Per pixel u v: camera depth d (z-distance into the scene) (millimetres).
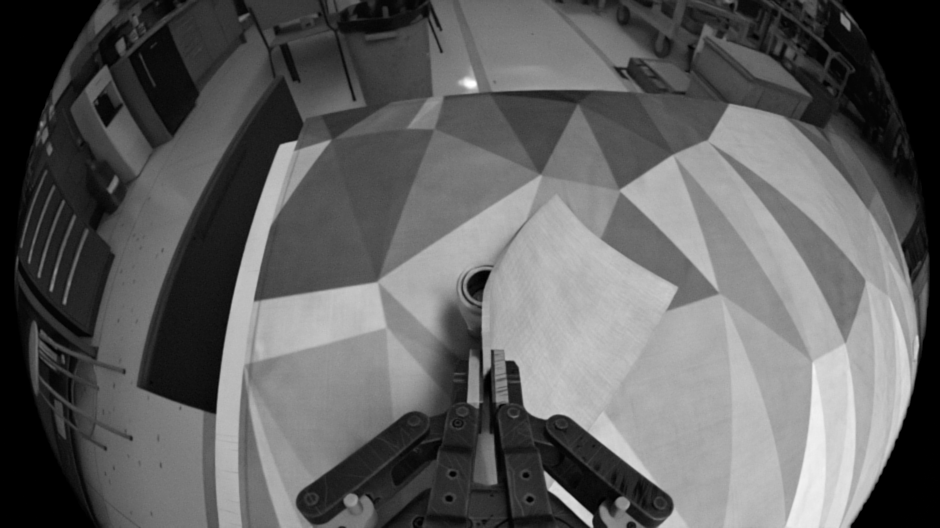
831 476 158
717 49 1131
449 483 92
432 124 409
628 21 2369
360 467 100
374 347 265
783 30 4247
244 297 294
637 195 342
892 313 233
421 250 311
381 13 1260
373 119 421
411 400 244
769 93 1047
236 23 2453
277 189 367
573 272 278
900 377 165
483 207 335
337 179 364
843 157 427
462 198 342
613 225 321
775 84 991
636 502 86
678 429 221
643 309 270
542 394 213
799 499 161
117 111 1271
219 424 230
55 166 820
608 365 248
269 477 209
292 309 284
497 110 421
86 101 894
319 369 256
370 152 385
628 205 334
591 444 110
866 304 253
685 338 259
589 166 364
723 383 236
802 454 186
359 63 1207
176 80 1725
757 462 195
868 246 303
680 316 270
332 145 397
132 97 1374
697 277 289
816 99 1055
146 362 401
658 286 277
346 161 379
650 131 401
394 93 1323
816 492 156
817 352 236
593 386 239
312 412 238
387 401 243
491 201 339
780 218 327
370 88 1310
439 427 124
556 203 304
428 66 1337
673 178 356
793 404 214
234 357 263
